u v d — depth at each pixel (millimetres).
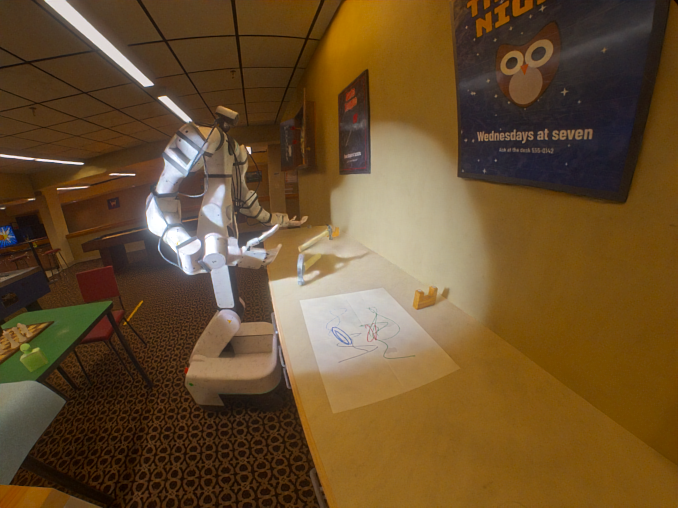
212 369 1005
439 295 715
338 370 440
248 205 1181
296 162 2418
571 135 230
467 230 570
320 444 280
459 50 380
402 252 918
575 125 217
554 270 326
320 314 640
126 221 4275
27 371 375
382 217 1030
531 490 151
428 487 196
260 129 4249
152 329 1777
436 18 399
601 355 224
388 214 976
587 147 211
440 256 700
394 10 530
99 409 849
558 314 318
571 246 284
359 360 466
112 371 1172
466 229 573
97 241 2686
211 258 617
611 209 202
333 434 298
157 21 738
